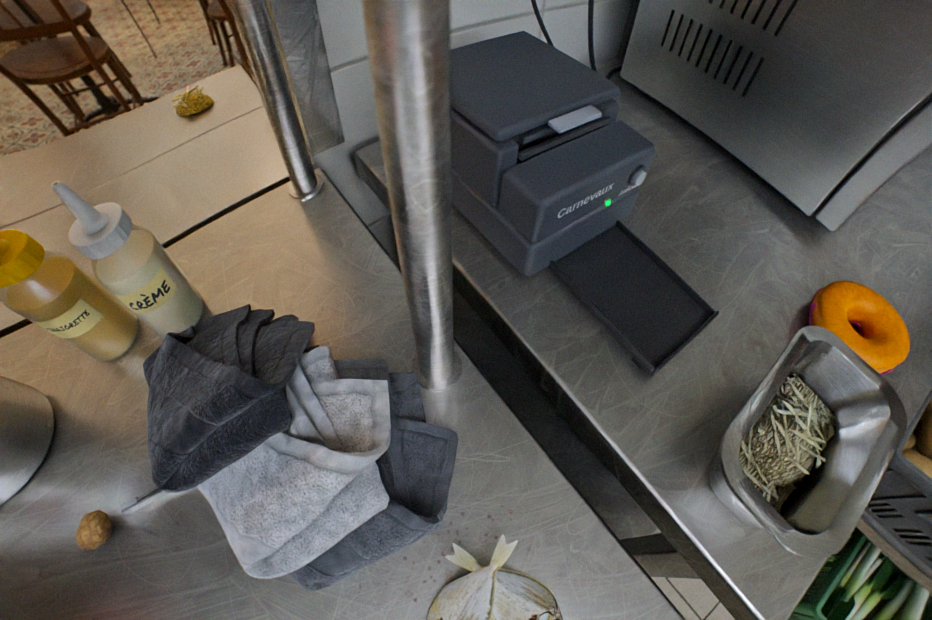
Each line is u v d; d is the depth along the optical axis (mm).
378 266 392
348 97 443
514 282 387
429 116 139
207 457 222
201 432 216
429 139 147
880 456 241
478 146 327
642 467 304
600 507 636
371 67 128
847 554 882
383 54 118
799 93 371
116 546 257
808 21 334
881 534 584
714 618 943
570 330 363
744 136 452
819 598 831
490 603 234
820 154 384
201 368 250
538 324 365
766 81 393
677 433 318
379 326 361
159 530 265
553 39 550
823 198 405
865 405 277
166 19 2758
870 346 317
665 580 1001
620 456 312
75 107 1935
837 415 299
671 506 288
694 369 346
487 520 285
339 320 362
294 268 389
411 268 212
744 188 471
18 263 237
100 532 248
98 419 305
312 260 394
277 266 390
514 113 310
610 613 251
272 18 332
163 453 211
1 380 274
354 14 371
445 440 306
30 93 1442
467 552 273
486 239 411
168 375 255
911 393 334
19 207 429
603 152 336
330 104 433
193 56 2402
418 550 273
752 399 264
